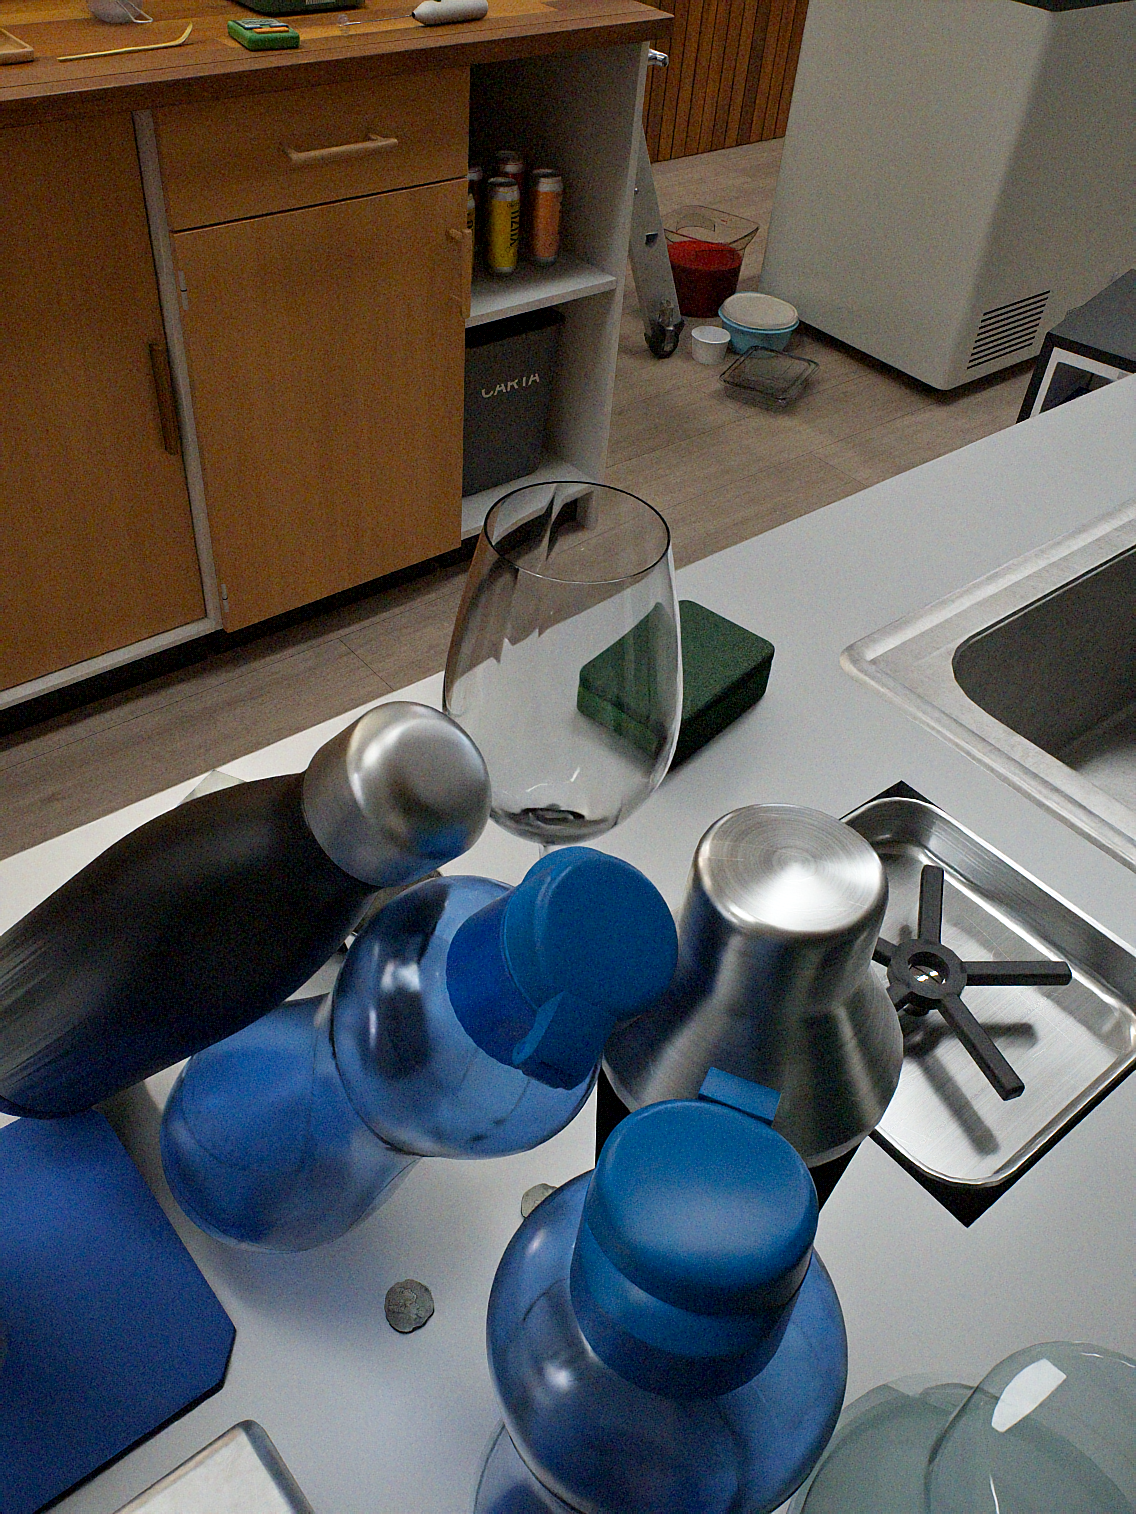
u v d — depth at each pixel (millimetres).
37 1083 420
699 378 3003
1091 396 1003
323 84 1568
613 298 2167
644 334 3084
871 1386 425
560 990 285
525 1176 473
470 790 310
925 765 661
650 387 2950
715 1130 235
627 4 1878
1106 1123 508
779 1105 322
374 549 2105
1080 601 820
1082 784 655
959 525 843
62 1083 416
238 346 1730
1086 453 931
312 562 2034
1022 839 625
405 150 1725
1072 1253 466
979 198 2668
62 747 1919
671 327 3014
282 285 1720
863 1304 446
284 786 331
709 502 2587
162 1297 426
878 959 568
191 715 1994
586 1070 286
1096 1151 498
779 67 4256
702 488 2626
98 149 1510
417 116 1707
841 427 2871
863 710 691
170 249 1611
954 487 880
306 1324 427
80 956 368
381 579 2253
